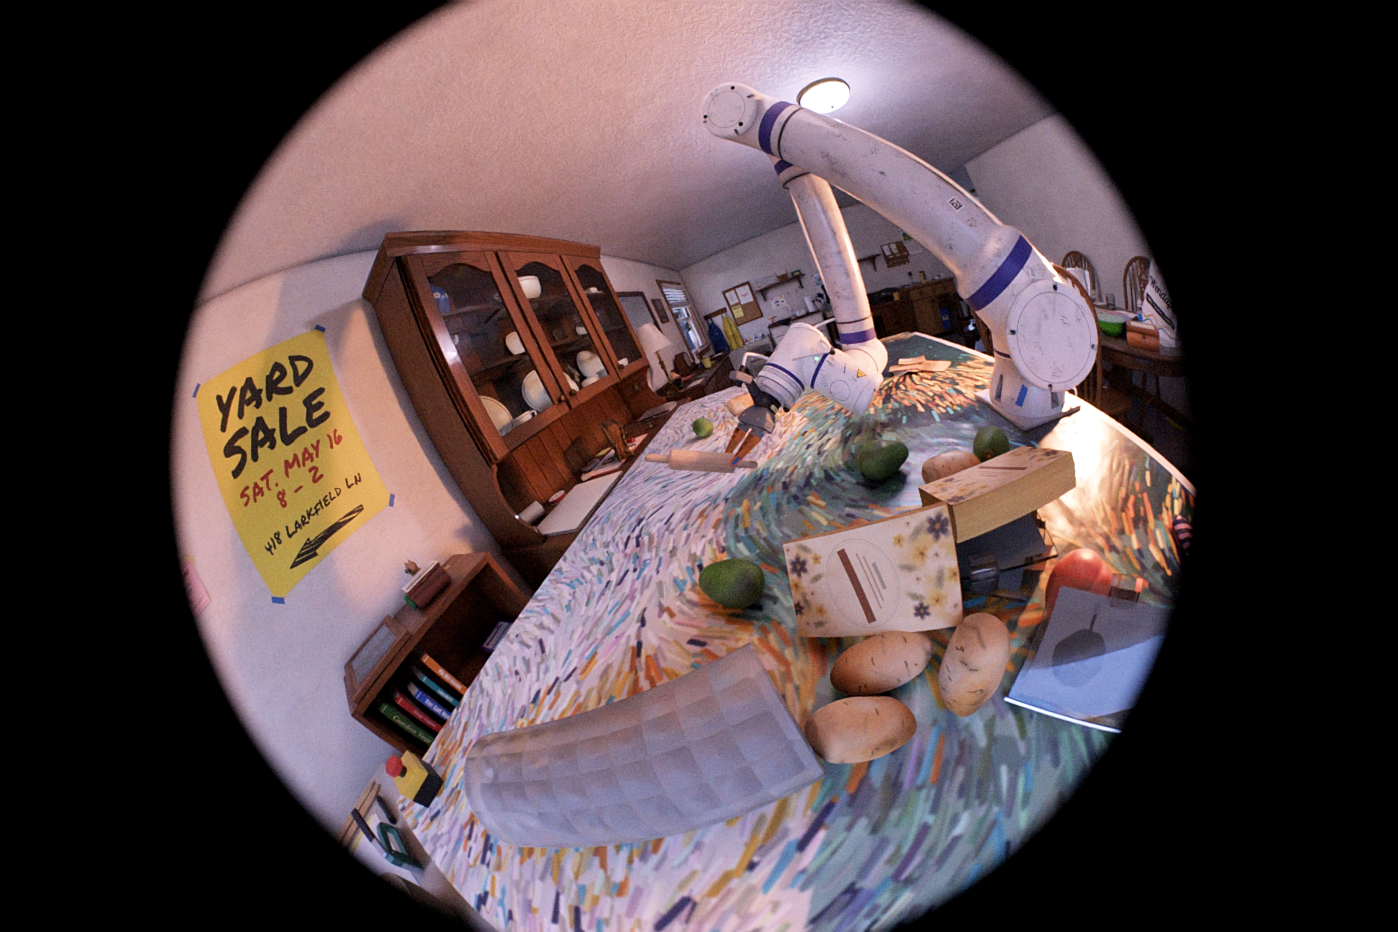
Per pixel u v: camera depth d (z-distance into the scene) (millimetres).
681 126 939
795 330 585
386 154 314
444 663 703
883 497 442
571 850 132
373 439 706
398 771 161
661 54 429
